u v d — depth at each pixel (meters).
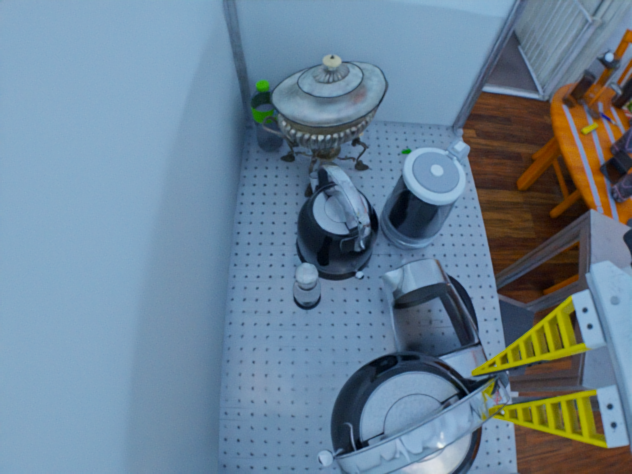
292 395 0.625
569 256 1.702
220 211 0.649
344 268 0.665
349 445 0.268
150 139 0.338
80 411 0.209
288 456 0.577
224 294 0.681
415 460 0.189
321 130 0.624
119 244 0.284
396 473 0.251
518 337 1.265
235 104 0.739
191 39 0.430
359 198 0.529
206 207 0.557
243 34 0.654
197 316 0.506
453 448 0.255
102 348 0.249
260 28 0.643
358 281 0.725
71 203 0.214
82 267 0.228
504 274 1.233
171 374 0.392
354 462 0.207
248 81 0.776
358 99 0.619
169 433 0.368
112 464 0.239
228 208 0.715
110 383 0.255
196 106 0.480
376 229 0.643
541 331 0.224
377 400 0.283
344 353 0.663
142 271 0.329
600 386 0.602
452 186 0.560
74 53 0.198
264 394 0.623
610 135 1.106
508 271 1.221
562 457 1.270
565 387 0.667
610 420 0.157
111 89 0.253
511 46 2.494
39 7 0.155
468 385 0.284
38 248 0.180
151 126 0.338
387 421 0.271
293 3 0.592
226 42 0.619
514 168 1.931
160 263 0.375
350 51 0.702
